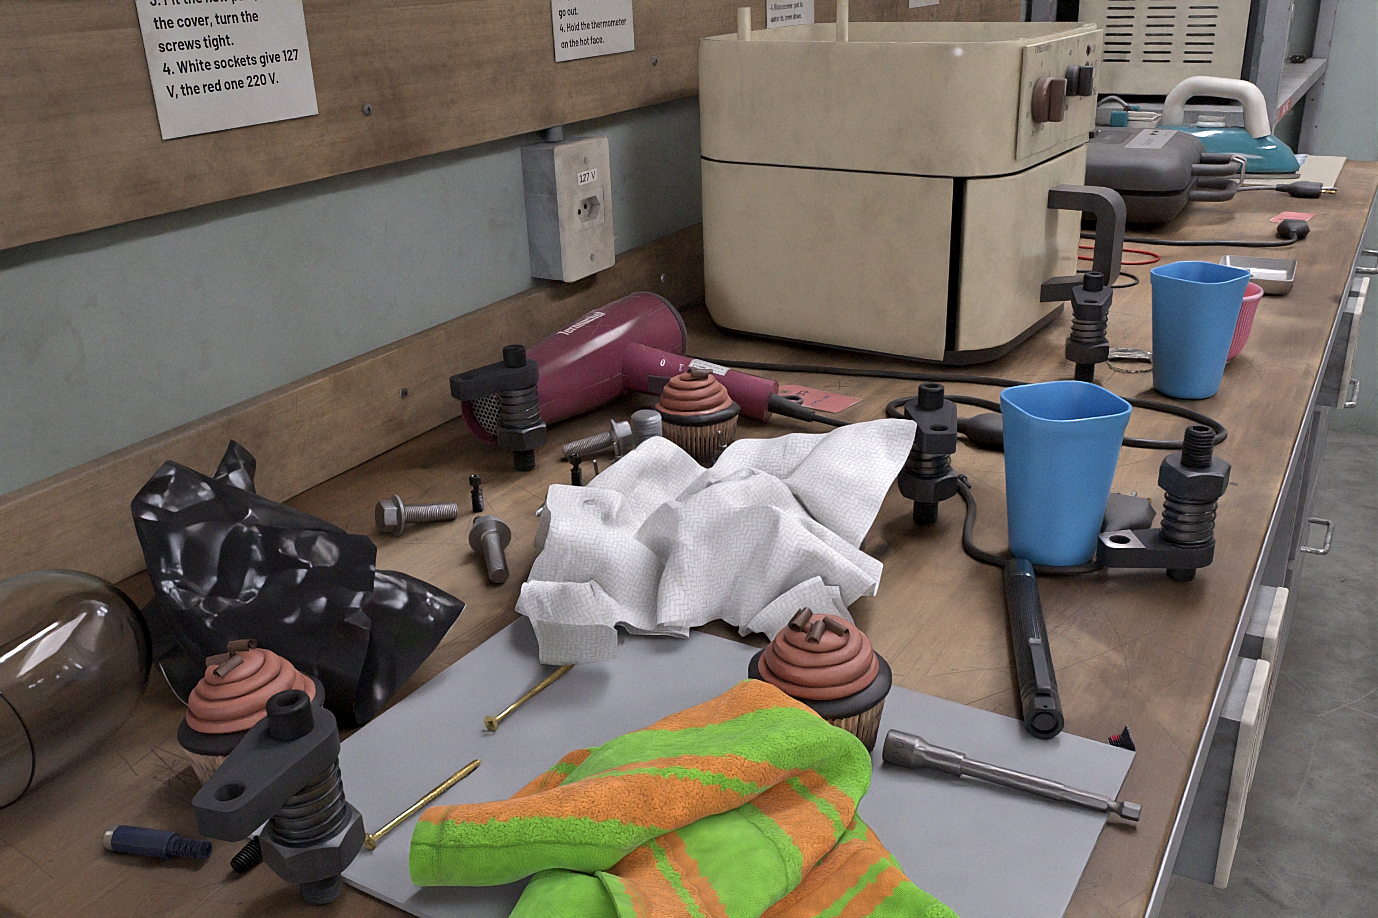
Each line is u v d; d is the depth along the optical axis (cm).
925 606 70.0
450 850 47.0
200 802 42.9
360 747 58.6
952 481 78.0
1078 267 140.8
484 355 102.9
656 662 64.7
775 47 105.1
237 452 74.2
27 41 65.2
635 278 121.4
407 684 64.2
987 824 52.0
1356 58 296.7
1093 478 70.4
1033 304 110.7
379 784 55.9
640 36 115.1
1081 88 105.6
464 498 86.1
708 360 111.7
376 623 61.1
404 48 89.1
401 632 61.6
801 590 65.4
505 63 99.0
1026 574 69.4
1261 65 209.7
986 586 71.9
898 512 81.7
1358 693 215.5
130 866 51.8
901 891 45.3
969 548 75.6
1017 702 60.9
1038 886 48.5
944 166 100.4
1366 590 248.9
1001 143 99.5
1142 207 153.9
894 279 106.2
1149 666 63.5
